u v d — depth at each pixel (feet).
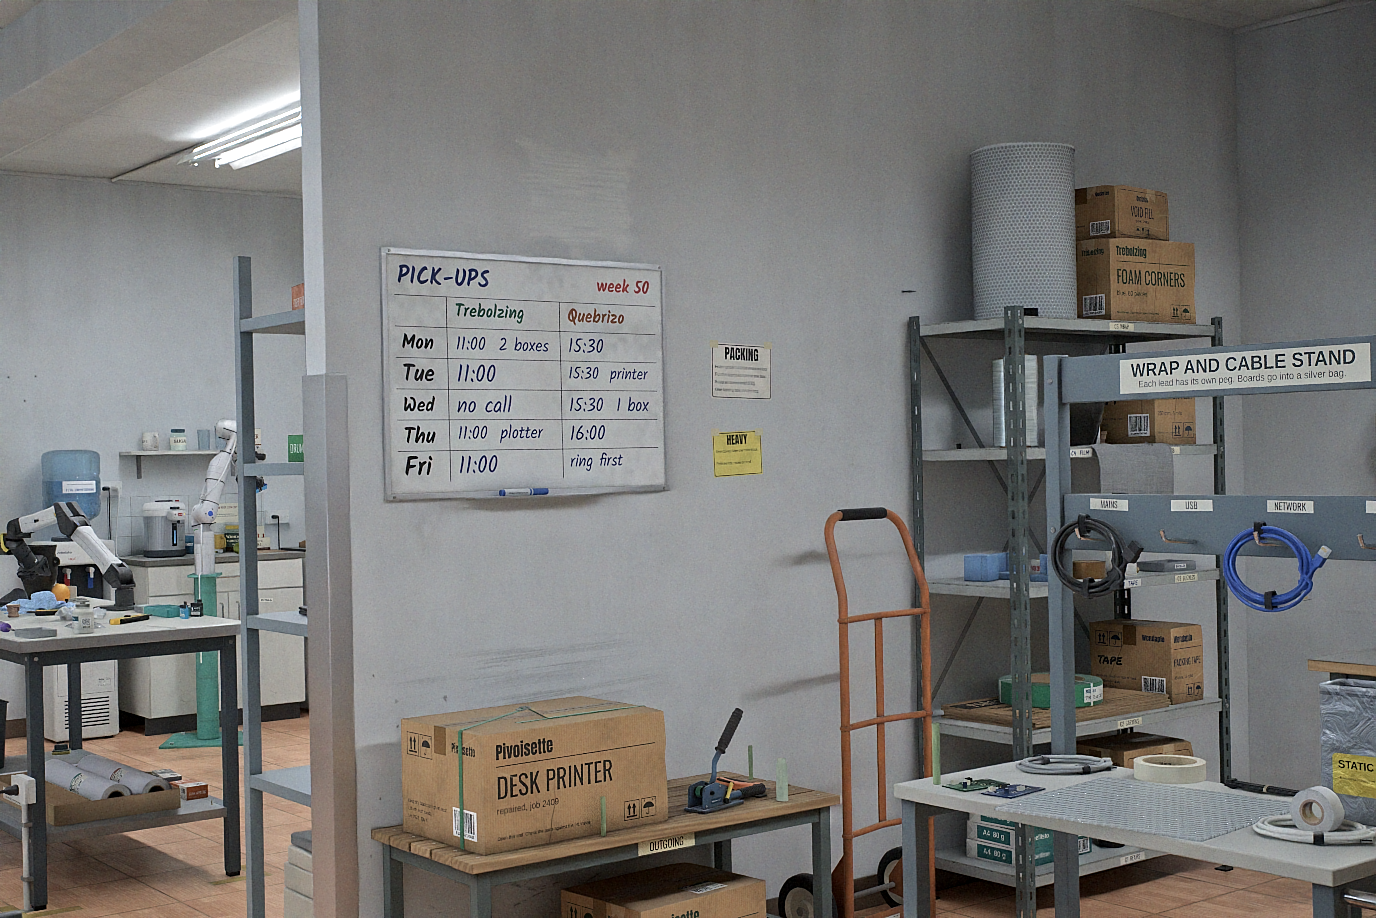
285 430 30.146
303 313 13.121
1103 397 8.455
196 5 14.824
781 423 15.414
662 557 14.578
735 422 15.085
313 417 12.797
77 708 21.602
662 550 14.578
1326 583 18.920
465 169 13.430
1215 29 19.463
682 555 14.710
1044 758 8.453
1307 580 7.406
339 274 12.758
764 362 15.292
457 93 13.393
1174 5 18.584
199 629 17.413
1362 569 18.578
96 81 17.658
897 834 16.256
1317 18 18.879
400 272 13.039
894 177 16.316
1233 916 15.463
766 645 15.280
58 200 27.775
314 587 12.839
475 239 13.479
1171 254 16.884
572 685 14.001
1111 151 18.309
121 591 19.550
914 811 8.000
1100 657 17.484
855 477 15.967
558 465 13.904
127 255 28.457
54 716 26.480
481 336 13.472
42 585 21.031
